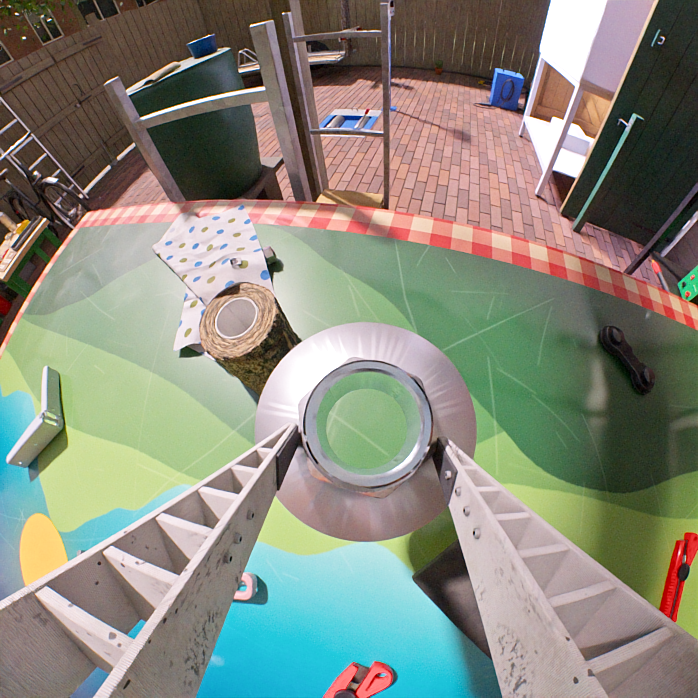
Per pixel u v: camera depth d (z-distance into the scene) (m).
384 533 0.120
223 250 0.382
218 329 0.252
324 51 2.789
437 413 0.132
